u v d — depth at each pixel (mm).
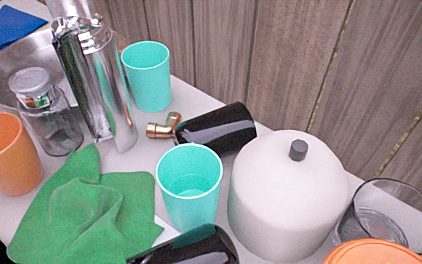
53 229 409
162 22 710
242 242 395
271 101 635
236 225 385
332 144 599
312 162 327
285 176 317
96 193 391
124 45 638
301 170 321
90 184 395
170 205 363
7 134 443
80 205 399
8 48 617
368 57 454
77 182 391
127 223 407
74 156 444
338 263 275
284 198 313
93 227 381
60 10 362
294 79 564
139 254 325
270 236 340
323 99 550
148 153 495
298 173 319
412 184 536
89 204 390
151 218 420
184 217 373
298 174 318
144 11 733
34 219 418
